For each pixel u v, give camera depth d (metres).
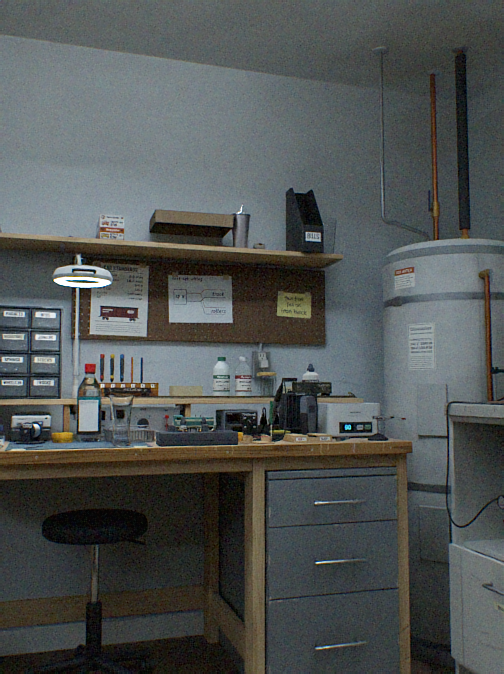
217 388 2.391
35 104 2.564
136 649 2.216
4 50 2.546
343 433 2.268
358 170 2.952
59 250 2.514
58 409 2.503
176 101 2.731
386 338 2.630
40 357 2.152
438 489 2.376
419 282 2.470
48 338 2.163
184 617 2.568
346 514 2.069
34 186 2.540
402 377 2.508
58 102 2.591
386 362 2.628
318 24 2.478
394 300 2.554
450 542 2.340
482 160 3.019
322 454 2.051
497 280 2.419
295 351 2.798
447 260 2.424
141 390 2.250
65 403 2.157
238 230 2.583
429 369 2.424
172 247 2.474
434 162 2.802
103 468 1.891
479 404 2.030
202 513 2.631
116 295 2.576
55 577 2.454
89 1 2.332
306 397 2.239
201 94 2.764
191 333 2.652
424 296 2.452
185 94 2.744
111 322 2.563
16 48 2.560
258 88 2.842
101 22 2.465
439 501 2.373
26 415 2.159
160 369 2.626
